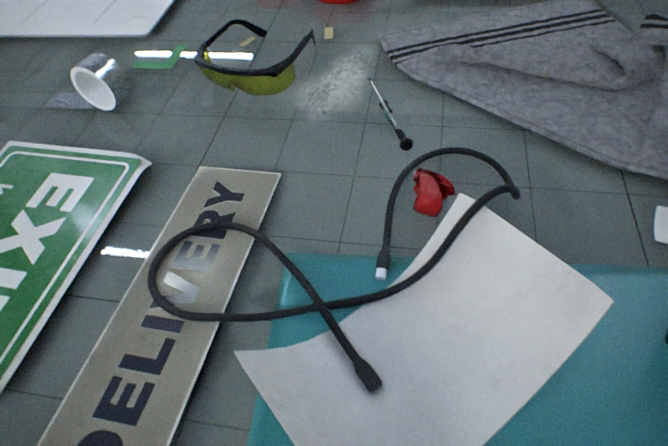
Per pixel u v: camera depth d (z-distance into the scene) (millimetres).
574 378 381
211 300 449
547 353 372
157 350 419
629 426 355
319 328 428
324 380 379
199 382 416
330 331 423
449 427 364
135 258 512
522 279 388
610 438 351
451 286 425
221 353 432
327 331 423
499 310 399
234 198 538
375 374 382
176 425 374
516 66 625
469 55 645
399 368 397
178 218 524
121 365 411
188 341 422
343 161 581
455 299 421
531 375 375
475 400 375
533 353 377
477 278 413
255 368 343
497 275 402
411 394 382
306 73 711
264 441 370
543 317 376
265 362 359
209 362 428
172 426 374
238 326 448
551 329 372
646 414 359
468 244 420
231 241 496
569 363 389
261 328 445
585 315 356
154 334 430
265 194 539
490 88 625
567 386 377
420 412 372
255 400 402
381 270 450
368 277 458
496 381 382
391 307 435
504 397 373
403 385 387
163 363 410
